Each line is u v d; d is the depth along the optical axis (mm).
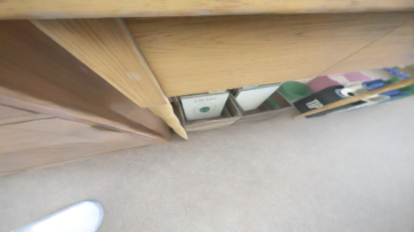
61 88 122
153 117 446
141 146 537
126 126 227
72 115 126
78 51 62
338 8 52
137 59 74
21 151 216
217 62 102
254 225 512
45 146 216
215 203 552
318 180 627
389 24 100
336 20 85
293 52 110
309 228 513
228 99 647
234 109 609
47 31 51
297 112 904
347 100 550
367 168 674
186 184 593
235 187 594
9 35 93
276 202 563
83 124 152
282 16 73
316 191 597
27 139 163
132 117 266
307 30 88
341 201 576
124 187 575
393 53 156
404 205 576
